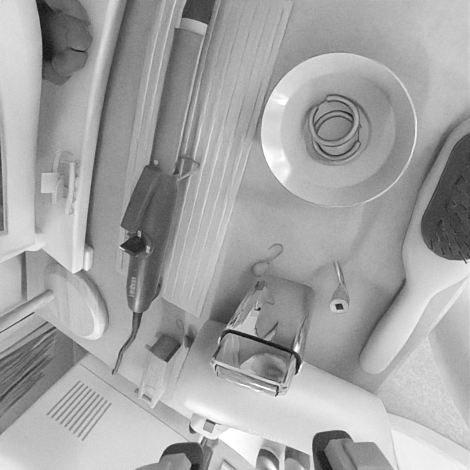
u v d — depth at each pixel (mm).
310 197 223
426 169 208
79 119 267
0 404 302
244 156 250
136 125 278
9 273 434
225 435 381
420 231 206
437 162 194
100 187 320
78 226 315
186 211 286
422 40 185
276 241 266
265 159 225
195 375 234
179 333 344
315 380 251
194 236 290
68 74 241
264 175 252
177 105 216
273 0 208
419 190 206
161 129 223
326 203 218
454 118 192
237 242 280
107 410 478
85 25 227
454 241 194
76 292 364
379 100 197
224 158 255
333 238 247
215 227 280
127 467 439
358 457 79
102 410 476
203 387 231
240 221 273
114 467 437
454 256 183
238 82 234
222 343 198
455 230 191
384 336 237
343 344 273
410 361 1097
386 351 239
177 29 196
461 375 410
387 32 192
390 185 199
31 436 451
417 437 248
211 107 247
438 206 193
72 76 257
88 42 229
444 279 207
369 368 250
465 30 177
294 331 212
